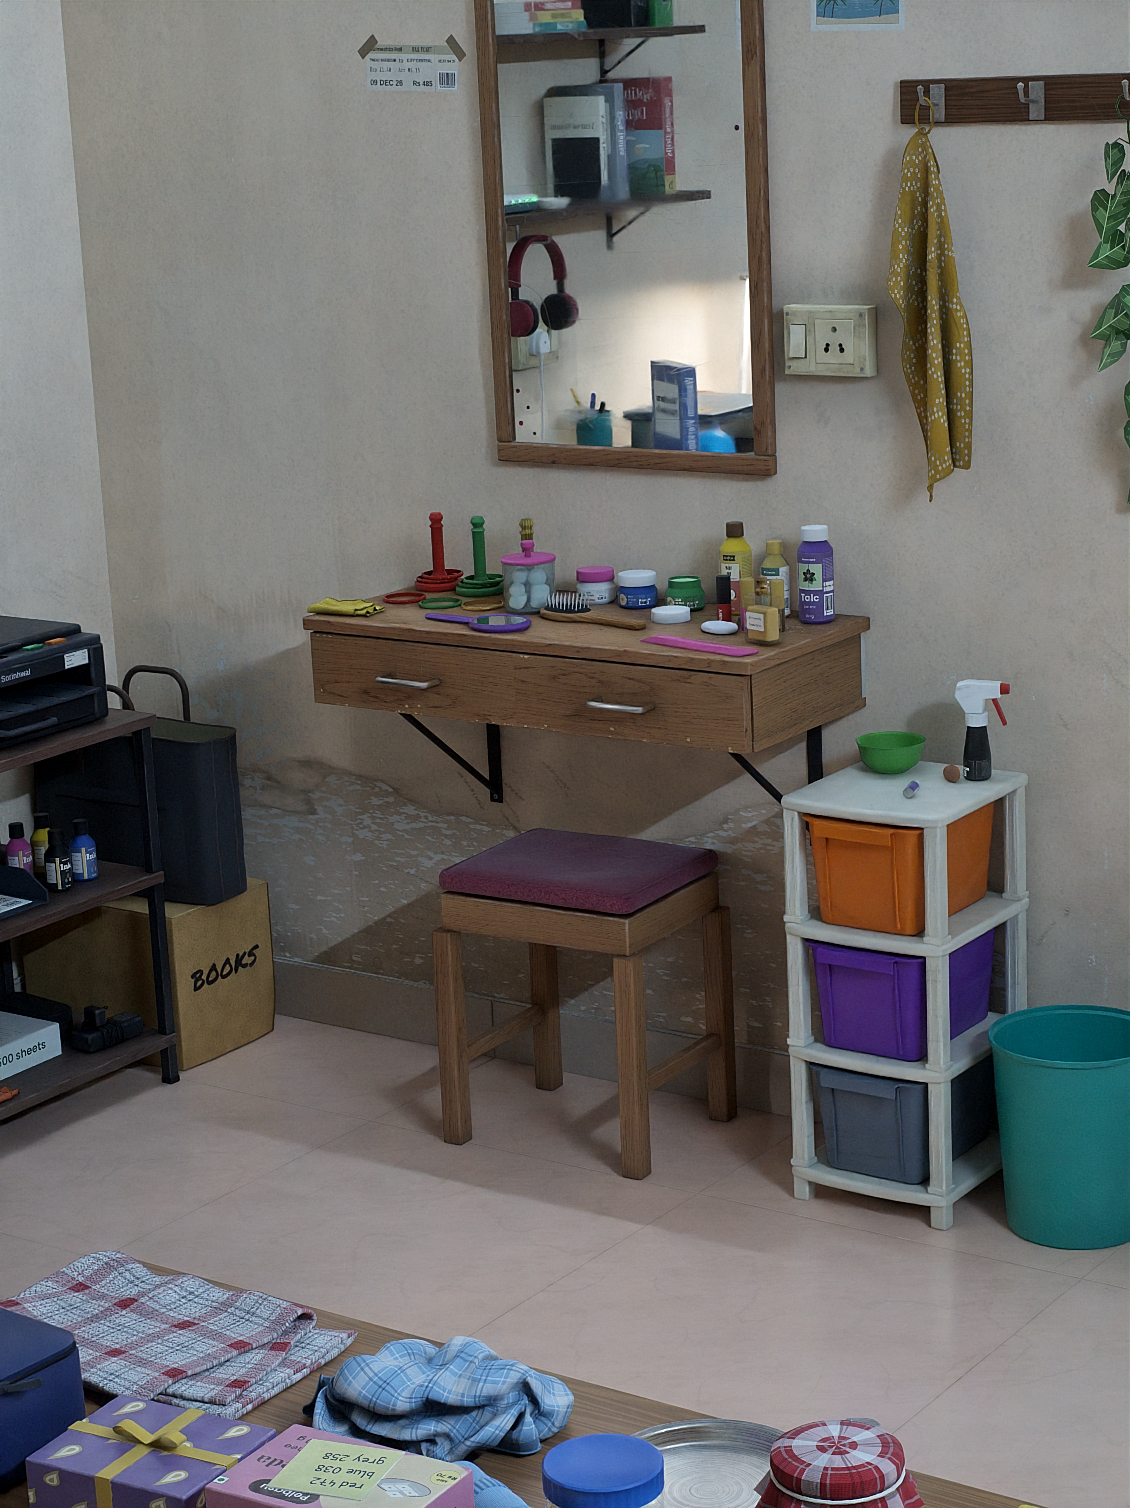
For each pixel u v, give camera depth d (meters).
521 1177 4.389
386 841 4.948
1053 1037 4.182
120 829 4.936
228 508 4.988
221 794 4.876
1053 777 4.190
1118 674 4.096
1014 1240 4.084
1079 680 4.133
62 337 5.038
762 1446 2.329
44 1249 4.209
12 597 5.004
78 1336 2.545
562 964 4.787
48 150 4.967
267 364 4.867
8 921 4.539
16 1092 4.580
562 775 4.701
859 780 4.184
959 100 4.027
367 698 4.459
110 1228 4.272
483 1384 2.323
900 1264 4.023
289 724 5.017
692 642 4.162
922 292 4.100
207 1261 4.141
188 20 4.802
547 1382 2.371
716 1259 4.068
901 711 4.311
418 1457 2.154
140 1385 2.447
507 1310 3.938
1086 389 4.028
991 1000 4.332
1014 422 4.102
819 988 4.161
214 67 4.793
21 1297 2.618
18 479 4.988
